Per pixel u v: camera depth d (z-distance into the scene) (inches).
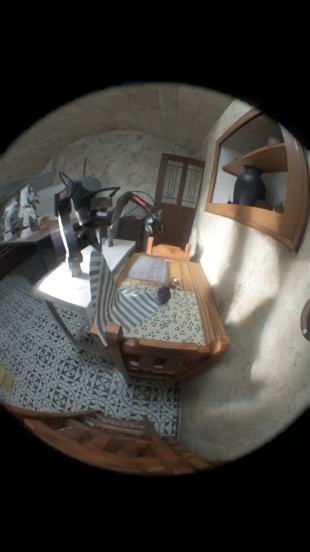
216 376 15.66
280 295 8.65
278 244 9.25
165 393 27.91
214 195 30.12
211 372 17.67
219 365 16.31
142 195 83.23
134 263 30.86
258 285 12.69
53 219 74.85
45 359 26.26
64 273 21.94
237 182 17.03
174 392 28.31
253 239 14.19
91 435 5.75
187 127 27.47
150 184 77.51
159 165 67.39
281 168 7.15
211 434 6.45
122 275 26.17
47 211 69.71
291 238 6.63
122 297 20.43
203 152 44.58
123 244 38.41
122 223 82.96
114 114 20.38
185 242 95.95
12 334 25.13
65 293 17.63
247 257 15.70
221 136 14.91
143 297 20.60
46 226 52.40
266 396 4.63
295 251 6.43
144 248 110.06
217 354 10.75
